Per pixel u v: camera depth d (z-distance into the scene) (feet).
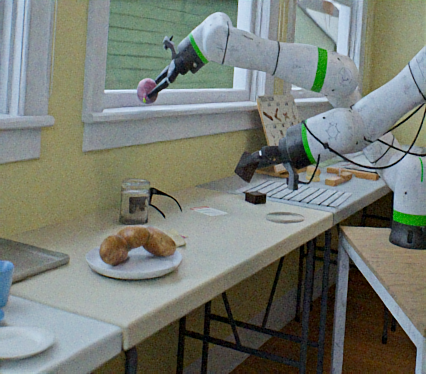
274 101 10.319
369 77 15.950
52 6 5.969
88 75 6.500
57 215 6.295
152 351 7.951
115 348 4.056
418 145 15.645
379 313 12.702
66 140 6.346
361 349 11.014
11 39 5.765
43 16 5.900
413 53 15.729
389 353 10.969
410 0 15.779
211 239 6.218
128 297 4.607
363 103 6.100
